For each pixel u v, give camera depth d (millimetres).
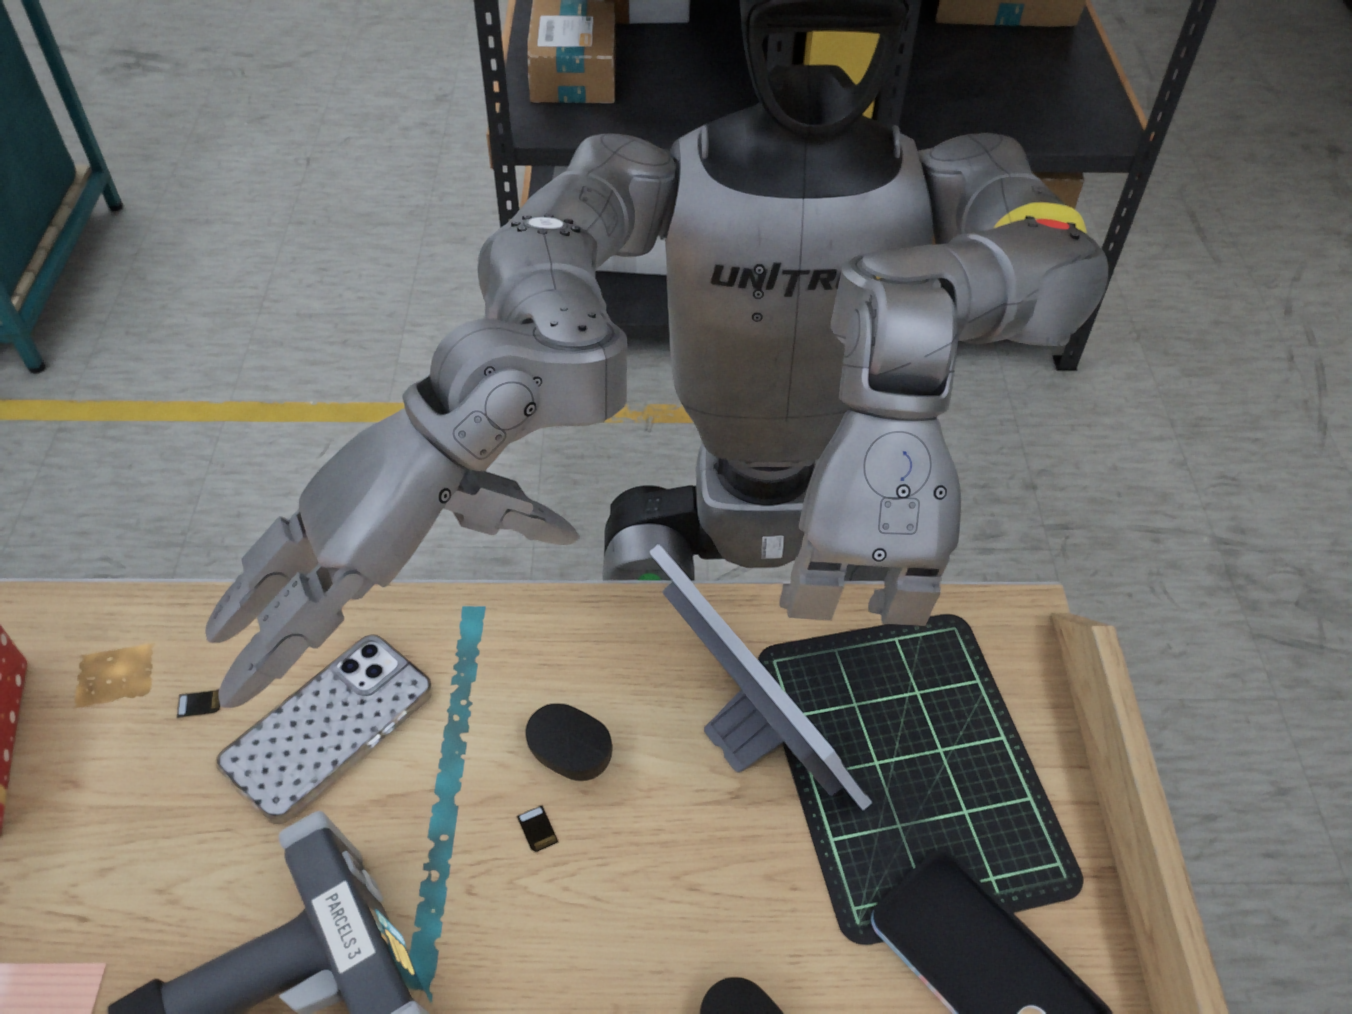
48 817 826
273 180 2742
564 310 629
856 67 1810
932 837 828
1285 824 1768
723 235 885
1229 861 1729
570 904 794
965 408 2315
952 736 880
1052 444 2258
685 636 934
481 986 759
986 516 2140
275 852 813
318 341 2397
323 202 2693
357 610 943
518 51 2180
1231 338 2465
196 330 2409
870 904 797
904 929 784
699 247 893
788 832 831
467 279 2531
